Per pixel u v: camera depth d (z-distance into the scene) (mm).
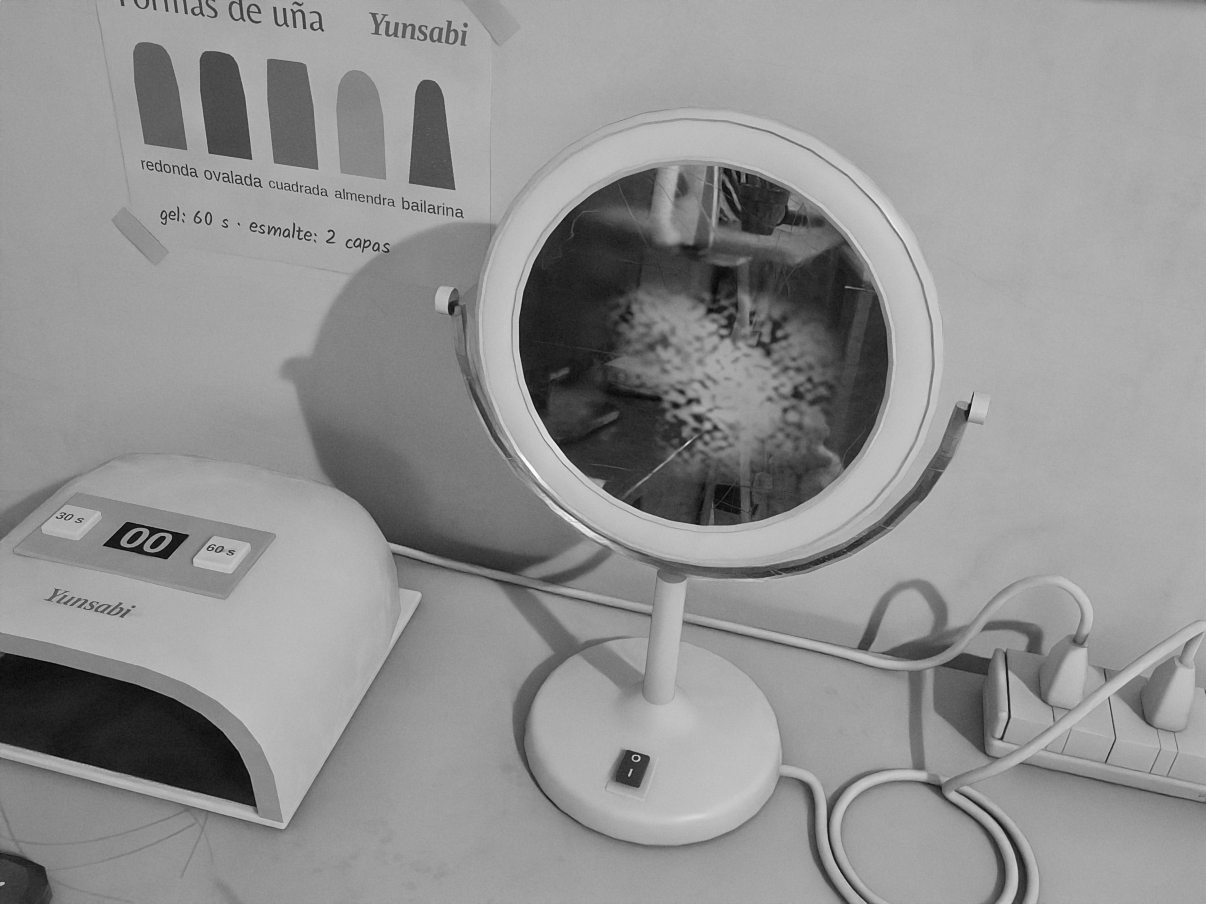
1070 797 571
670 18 518
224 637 510
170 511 575
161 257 654
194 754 550
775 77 520
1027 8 481
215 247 642
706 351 453
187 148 613
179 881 502
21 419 750
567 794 539
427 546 722
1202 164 496
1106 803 569
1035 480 595
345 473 707
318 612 549
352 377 667
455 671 619
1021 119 504
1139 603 618
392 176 592
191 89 594
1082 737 567
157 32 582
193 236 641
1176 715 563
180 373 697
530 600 671
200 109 599
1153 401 557
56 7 589
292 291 646
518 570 714
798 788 565
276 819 521
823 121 525
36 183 649
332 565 571
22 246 675
